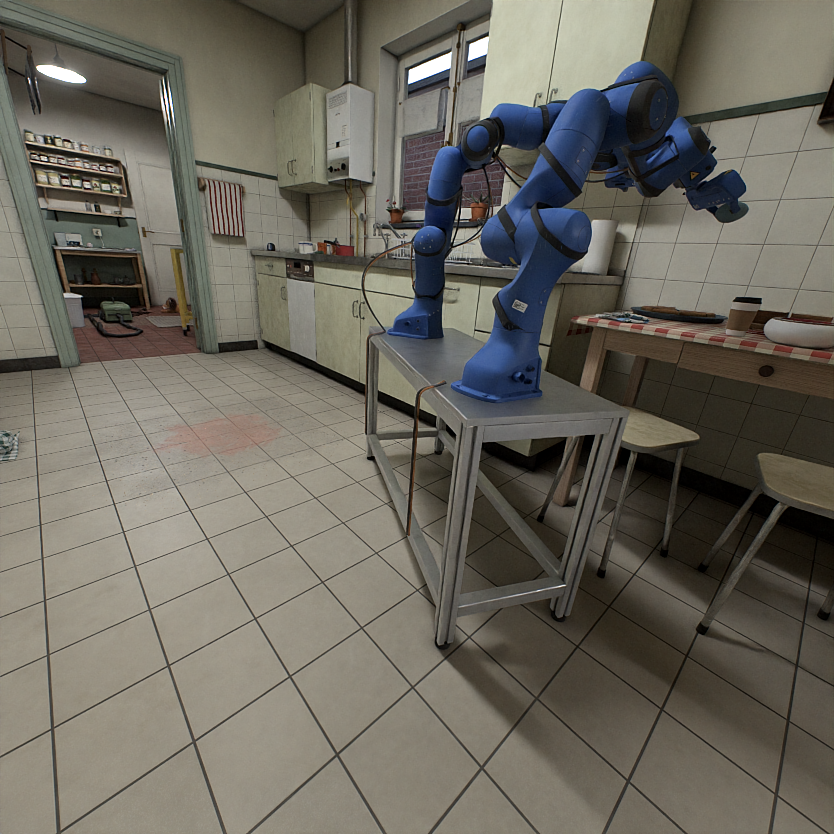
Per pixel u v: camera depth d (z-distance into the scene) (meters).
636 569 1.290
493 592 0.980
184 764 0.725
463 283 1.843
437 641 0.967
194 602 1.056
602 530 1.475
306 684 0.875
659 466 1.903
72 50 3.815
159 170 5.470
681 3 1.430
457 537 0.842
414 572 1.212
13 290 2.580
